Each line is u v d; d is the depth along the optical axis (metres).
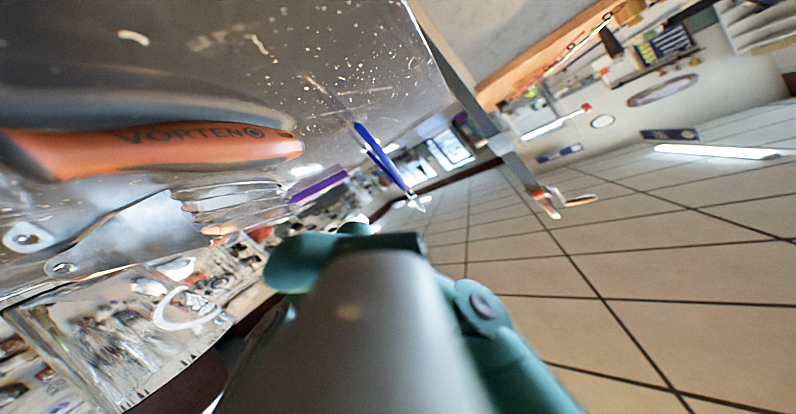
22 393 1.534
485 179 6.154
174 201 0.096
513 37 0.551
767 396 0.754
